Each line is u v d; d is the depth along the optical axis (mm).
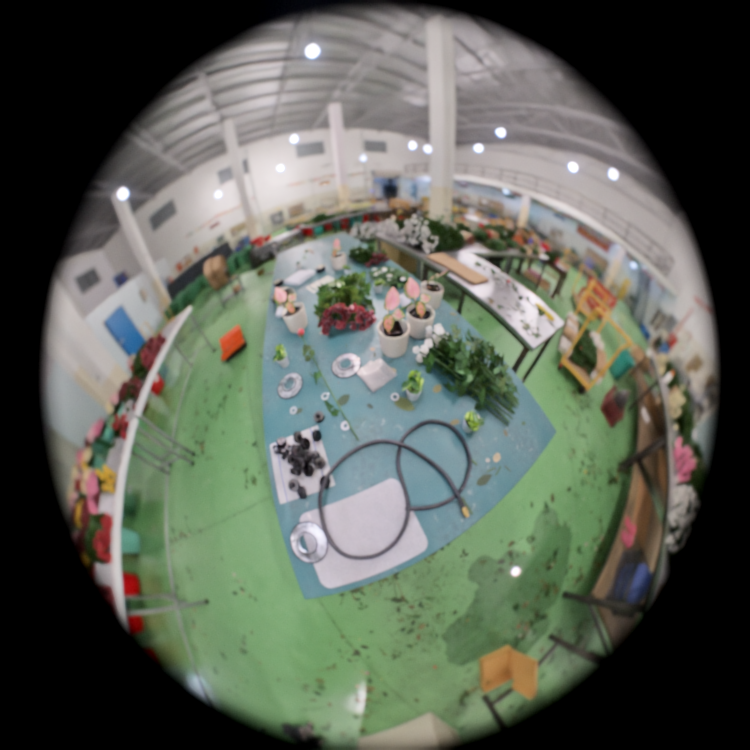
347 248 1787
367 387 712
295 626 522
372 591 749
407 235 1721
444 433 589
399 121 6228
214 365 2025
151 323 3880
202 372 1971
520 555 729
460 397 663
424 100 3519
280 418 648
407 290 751
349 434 608
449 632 493
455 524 419
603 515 584
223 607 447
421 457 539
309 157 7487
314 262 1609
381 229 4096
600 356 1177
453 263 1338
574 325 1508
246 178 6140
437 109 1705
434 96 1403
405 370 749
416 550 385
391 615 631
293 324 883
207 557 686
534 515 877
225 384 1797
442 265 1329
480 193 9616
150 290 4124
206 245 7322
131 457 989
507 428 571
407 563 367
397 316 685
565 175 4092
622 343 1995
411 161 10968
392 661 383
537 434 536
